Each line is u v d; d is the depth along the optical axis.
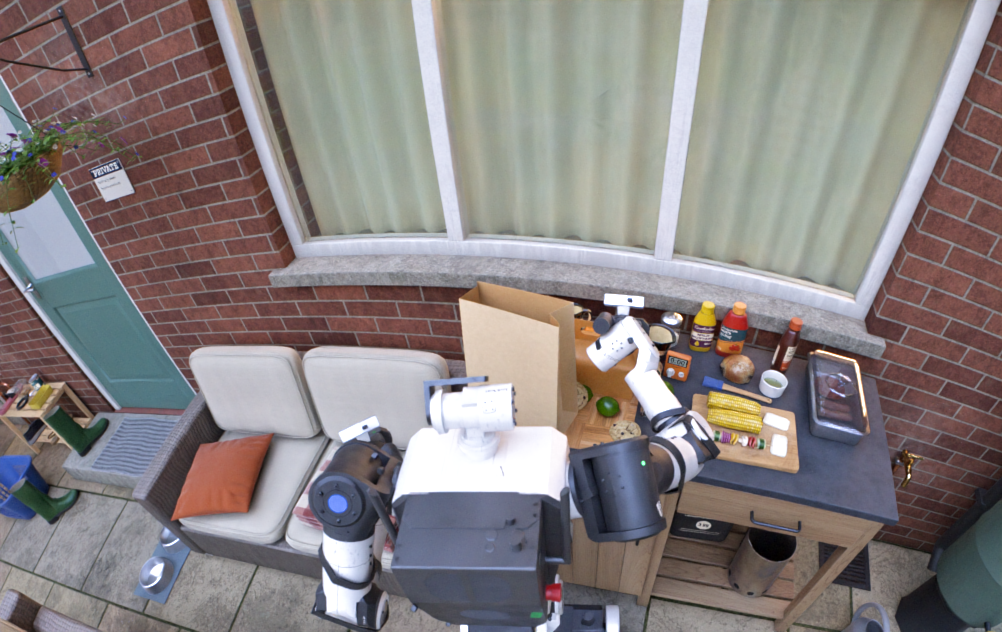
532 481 0.729
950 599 1.715
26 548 2.143
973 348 1.298
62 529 2.206
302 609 2.061
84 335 1.846
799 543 2.278
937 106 0.784
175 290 1.570
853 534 1.372
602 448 0.736
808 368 1.455
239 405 1.817
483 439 0.712
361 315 1.672
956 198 0.928
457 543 0.679
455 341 1.745
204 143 1.019
